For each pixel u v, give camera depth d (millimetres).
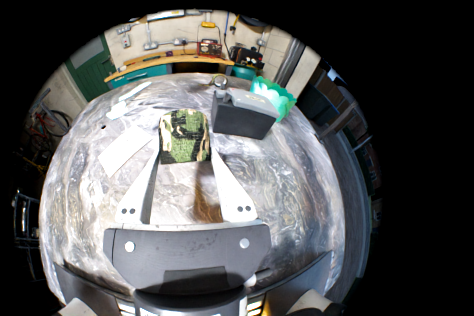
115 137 260
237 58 452
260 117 186
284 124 302
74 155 250
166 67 477
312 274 125
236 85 375
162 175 228
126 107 306
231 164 238
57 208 196
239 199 73
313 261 171
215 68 719
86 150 252
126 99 329
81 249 175
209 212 211
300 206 216
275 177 234
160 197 216
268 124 200
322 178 246
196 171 231
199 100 307
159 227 65
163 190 220
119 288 160
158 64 425
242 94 172
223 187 83
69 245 172
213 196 219
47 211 188
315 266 131
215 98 191
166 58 441
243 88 369
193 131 86
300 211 213
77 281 111
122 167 233
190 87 342
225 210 79
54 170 237
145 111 290
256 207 214
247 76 612
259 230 59
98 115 309
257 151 252
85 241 182
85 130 285
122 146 242
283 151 259
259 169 238
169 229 65
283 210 213
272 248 192
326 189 235
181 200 215
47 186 216
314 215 210
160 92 330
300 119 342
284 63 245
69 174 229
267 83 240
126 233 53
